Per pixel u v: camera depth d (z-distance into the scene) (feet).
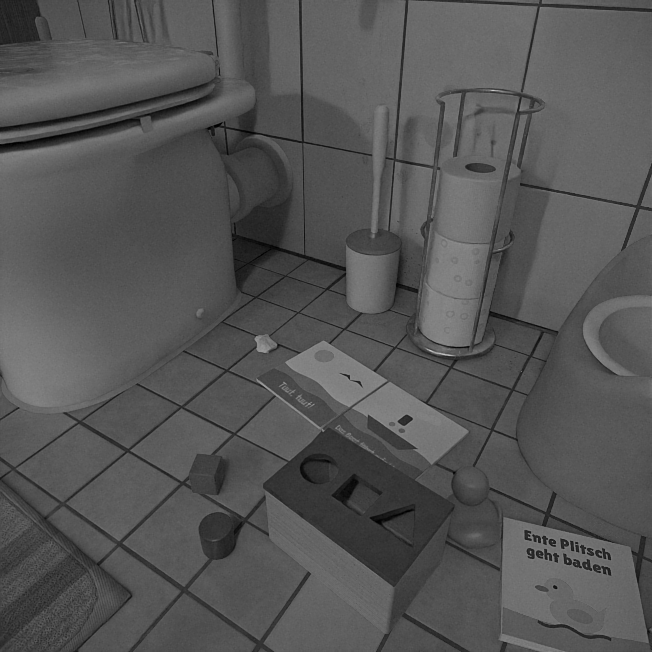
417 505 1.822
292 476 1.920
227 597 1.890
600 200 2.731
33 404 2.645
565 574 1.918
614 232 2.764
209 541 1.937
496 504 2.087
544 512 2.191
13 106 1.721
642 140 2.507
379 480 1.907
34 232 2.009
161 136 2.202
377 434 2.500
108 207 2.155
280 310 3.407
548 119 2.676
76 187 1.992
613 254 2.818
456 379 2.866
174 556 2.018
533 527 2.075
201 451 2.442
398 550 1.684
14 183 1.852
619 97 2.475
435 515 1.790
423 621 1.827
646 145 2.508
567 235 2.898
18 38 4.167
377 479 1.911
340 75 3.154
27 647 1.736
